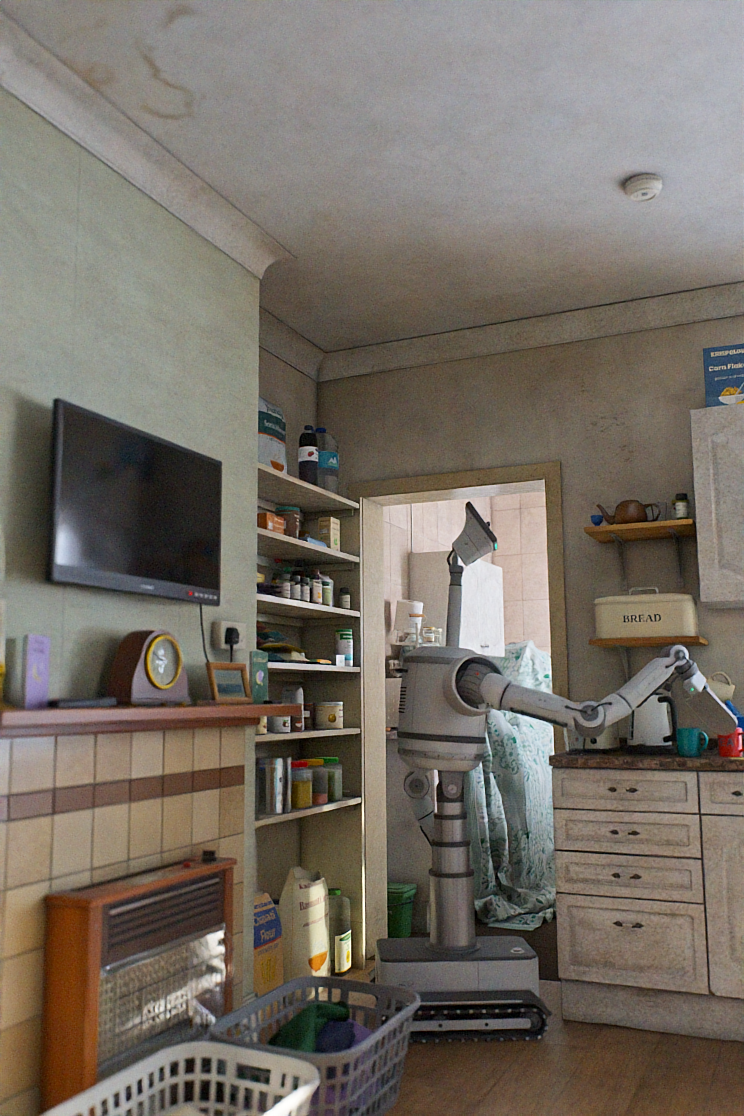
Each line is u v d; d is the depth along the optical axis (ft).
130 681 8.208
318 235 11.156
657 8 7.510
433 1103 8.880
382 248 11.491
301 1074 7.474
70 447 7.901
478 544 11.741
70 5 7.430
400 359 14.693
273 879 13.129
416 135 9.184
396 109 8.776
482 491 14.305
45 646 7.616
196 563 9.422
